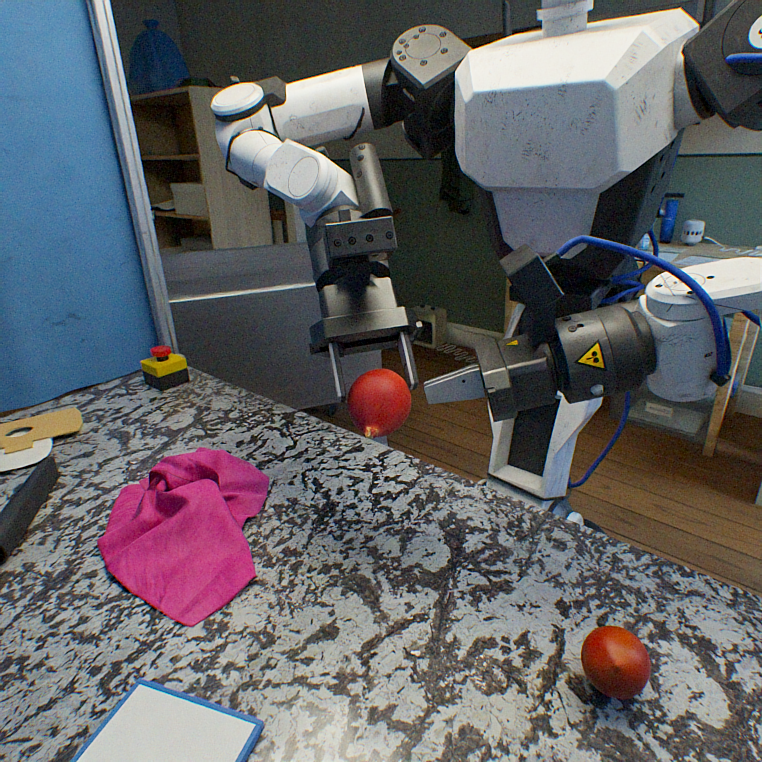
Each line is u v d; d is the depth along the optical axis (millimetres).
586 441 2375
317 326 572
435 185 3306
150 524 677
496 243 790
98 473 831
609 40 571
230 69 4187
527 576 607
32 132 967
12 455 868
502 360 520
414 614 563
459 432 2483
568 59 594
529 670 499
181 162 3185
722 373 504
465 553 645
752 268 480
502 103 644
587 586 591
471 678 493
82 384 1143
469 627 546
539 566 621
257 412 1009
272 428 949
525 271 479
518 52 632
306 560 641
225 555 643
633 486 2059
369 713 466
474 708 467
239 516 700
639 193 654
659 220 2555
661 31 564
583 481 928
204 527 664
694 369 510
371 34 3259
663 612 556
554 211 690
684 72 578
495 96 645
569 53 595
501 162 686
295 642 535
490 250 3201
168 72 2635
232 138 745
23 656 529
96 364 1147
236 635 545
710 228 2429
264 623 558
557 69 599
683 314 480
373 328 569
